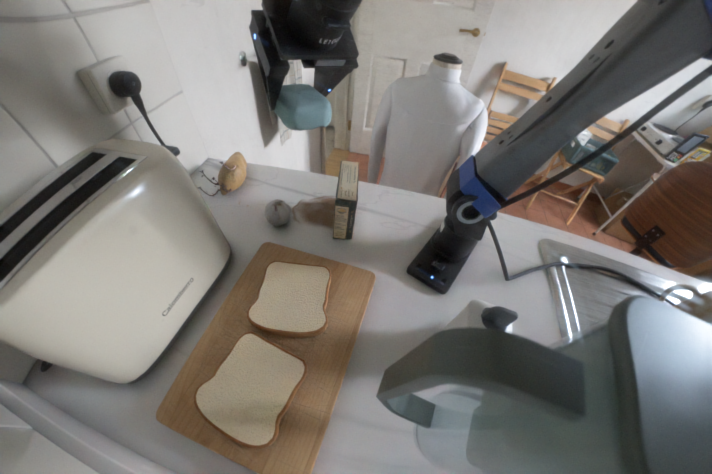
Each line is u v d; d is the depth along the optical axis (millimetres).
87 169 213
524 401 82
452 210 301
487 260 404
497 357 89
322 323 303
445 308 355
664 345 69
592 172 1465
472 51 1325
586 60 161
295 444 246
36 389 276
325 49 227
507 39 1312
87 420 263
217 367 272
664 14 116
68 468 176
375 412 282
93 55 252
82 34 231
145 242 226
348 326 316
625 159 1614
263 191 485
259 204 464
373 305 355
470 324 252
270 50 225
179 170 244
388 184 1330
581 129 185
